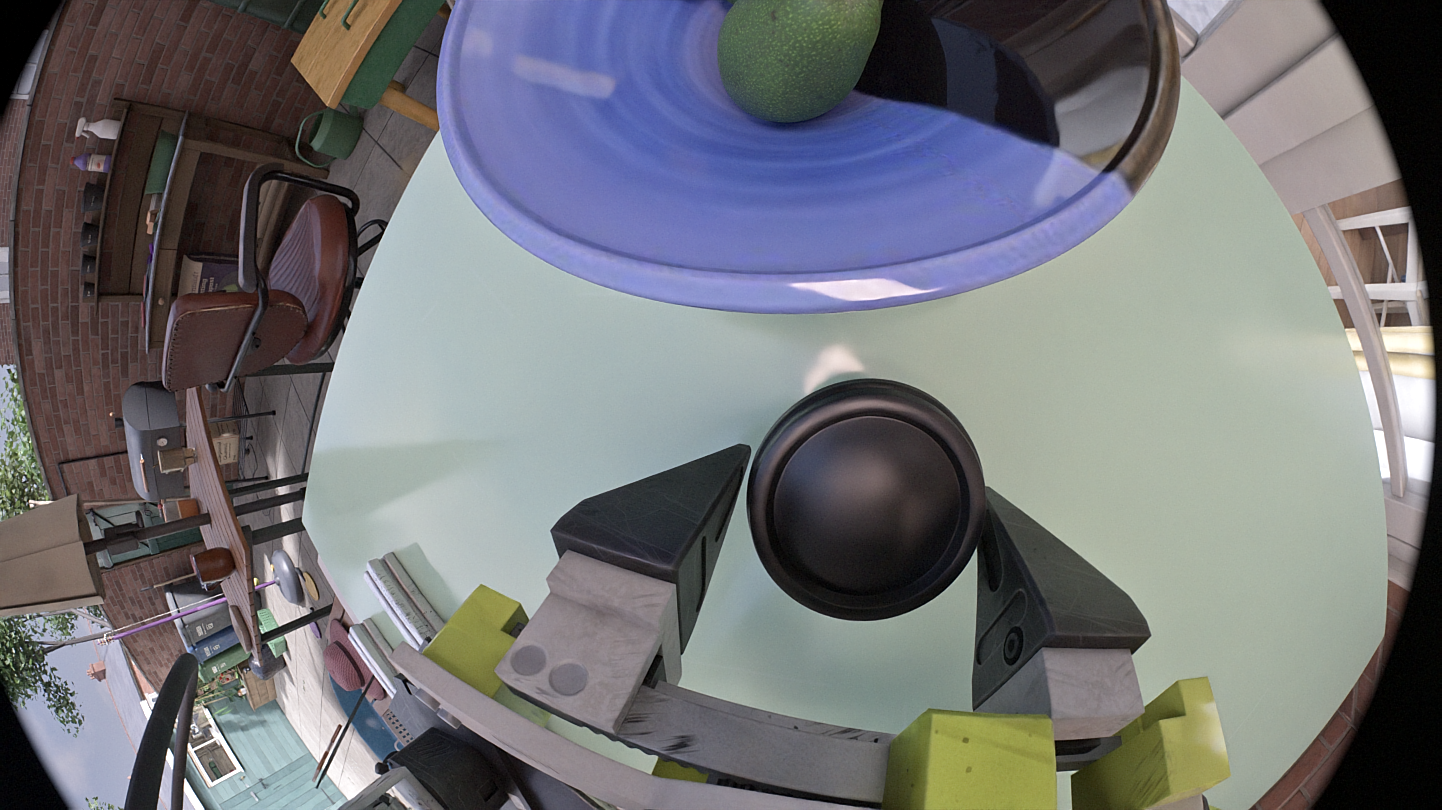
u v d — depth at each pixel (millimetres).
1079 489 160
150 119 663
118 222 768
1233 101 102
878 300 93
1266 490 104
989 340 173
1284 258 86
